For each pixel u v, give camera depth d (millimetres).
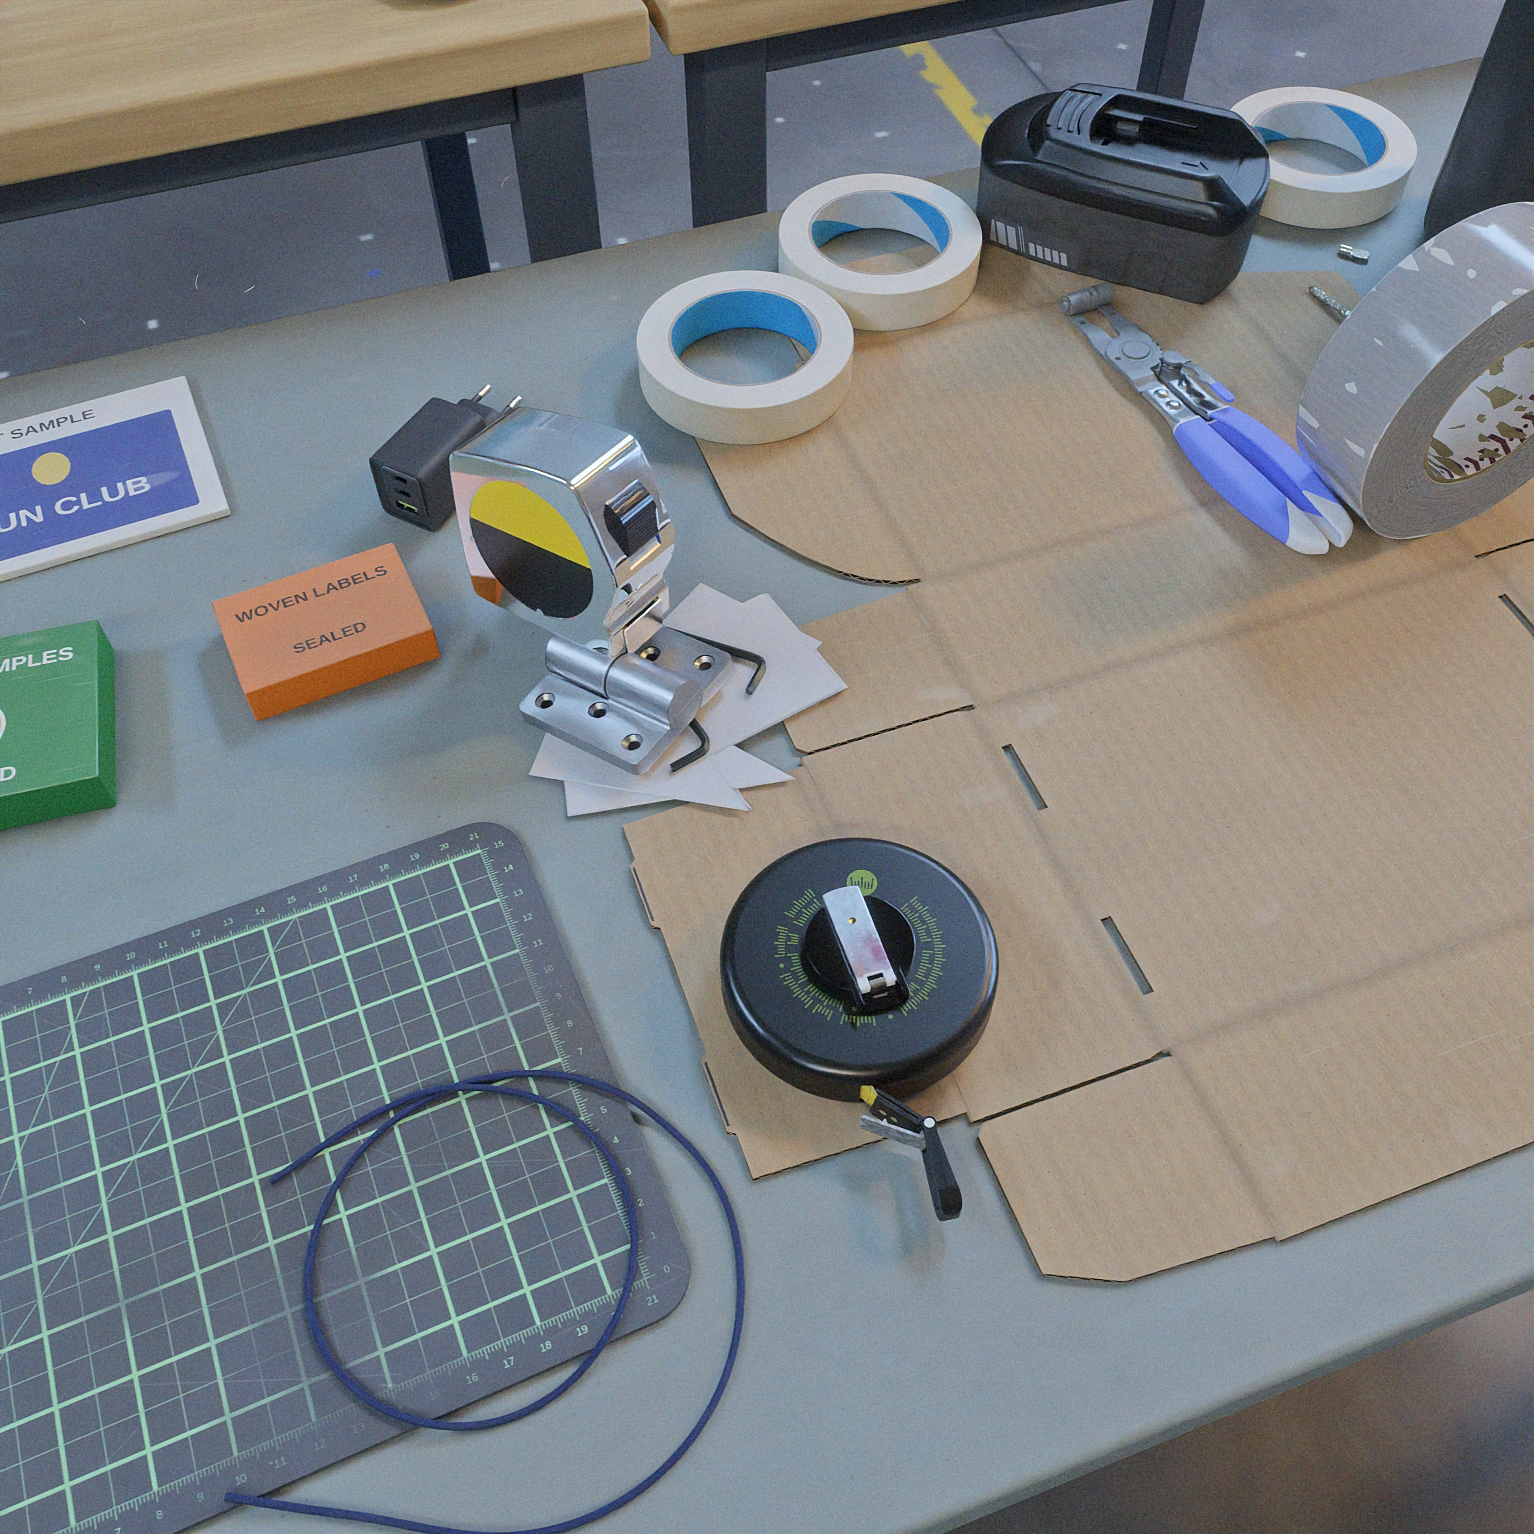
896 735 657
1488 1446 1214
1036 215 834
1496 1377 1245
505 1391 499
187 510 739
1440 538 726
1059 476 753
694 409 756
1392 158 880
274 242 2184
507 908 605
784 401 751
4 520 735
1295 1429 1222
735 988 556
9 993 583
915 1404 496
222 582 717
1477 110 784
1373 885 610
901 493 746
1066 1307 514
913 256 861
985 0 912
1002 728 659
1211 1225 528
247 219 2218
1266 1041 569
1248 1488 1196
